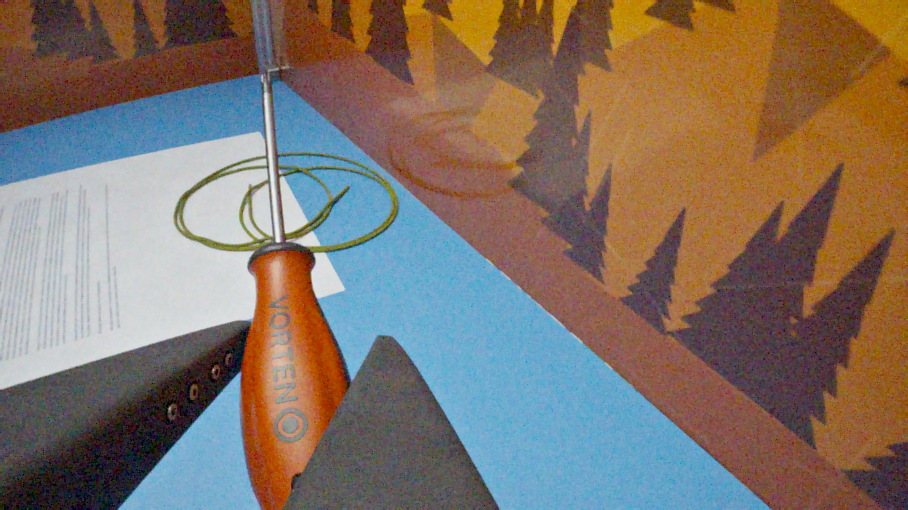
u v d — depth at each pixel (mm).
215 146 574
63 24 560
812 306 237
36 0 528
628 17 268
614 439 324
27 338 342
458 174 449
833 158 209
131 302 381
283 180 528
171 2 625
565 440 322
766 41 216
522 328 395
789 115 219
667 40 255
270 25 702
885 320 210
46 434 66
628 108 289
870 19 179
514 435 322
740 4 219
